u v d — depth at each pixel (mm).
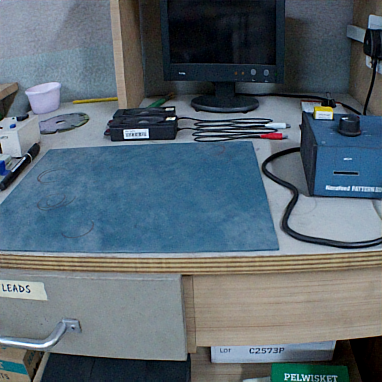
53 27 847
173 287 366
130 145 613
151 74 888
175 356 406
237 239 375
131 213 427
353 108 739
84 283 371
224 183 480
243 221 402
